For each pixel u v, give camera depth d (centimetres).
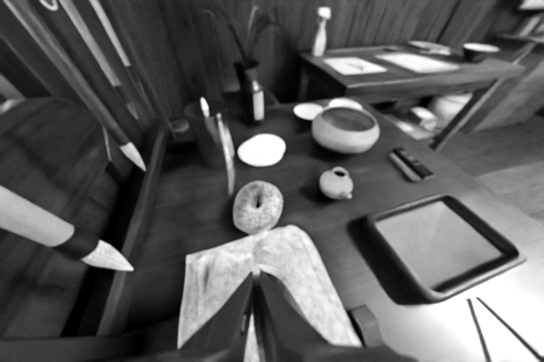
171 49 104.8
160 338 18.5
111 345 14.7
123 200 37.1
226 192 34.2
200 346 5.4
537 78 149.4
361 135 36.6
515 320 21.1
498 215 31.1
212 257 21.9
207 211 31.2
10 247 17.0
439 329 20.5
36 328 19.1
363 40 132.1
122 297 17.1
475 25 147.2
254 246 25.5
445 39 146.7
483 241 26.2
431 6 127.9
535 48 137.9
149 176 27.5
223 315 6.8
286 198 33.3
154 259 25.6
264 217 26.8
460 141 178.7
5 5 20.2
